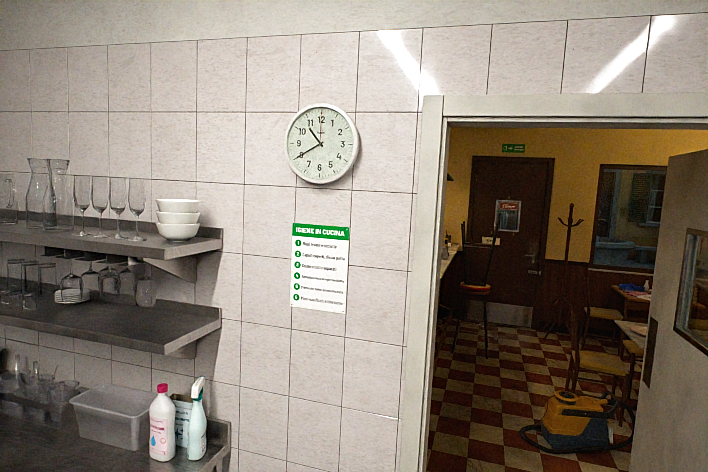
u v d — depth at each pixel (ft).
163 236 4.798
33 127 6.011
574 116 4.031
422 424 4.761
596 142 18.546
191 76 5.216
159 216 4.747
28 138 6.056
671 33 3.794
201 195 5.328
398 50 4.483
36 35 5.846
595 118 4.010
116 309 5.516
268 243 5.121
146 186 5.553
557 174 19.097
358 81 4.634
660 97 3.815
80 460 5.002
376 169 4.664
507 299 20.188
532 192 19.458
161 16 5.259
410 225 4.620
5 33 6.001
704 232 5.336
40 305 5.524
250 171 5.104
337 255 4.875
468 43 4.281
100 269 5.897
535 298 19.818
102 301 5.827
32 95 5.963
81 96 5.721
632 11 3.861
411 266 4.650
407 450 4.798
